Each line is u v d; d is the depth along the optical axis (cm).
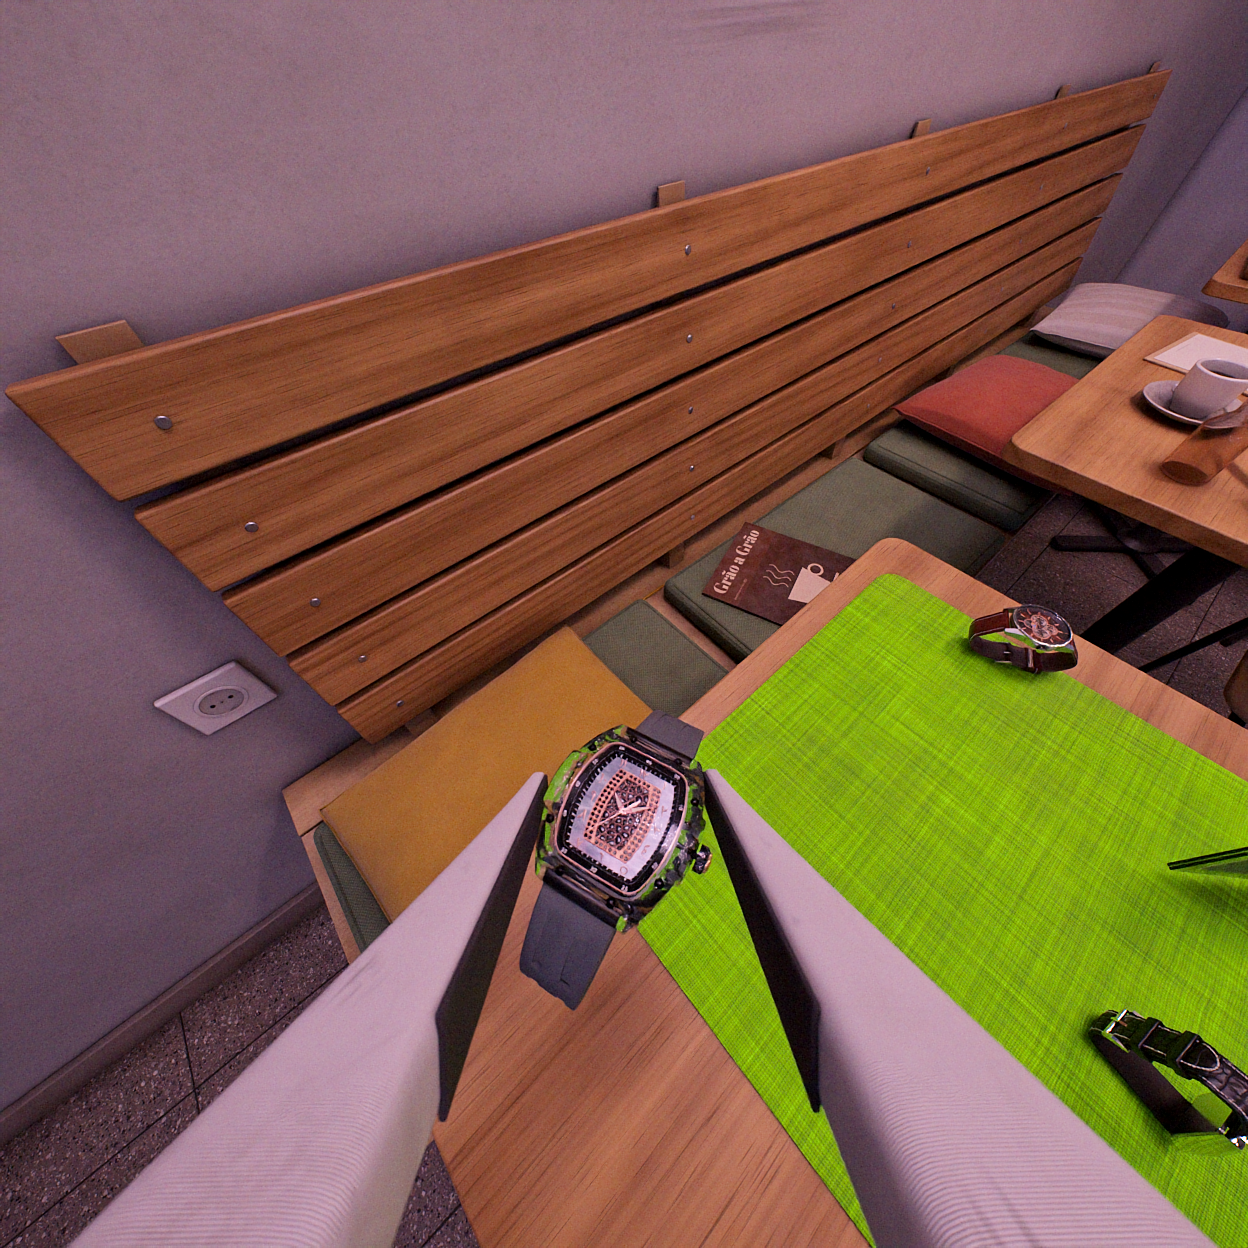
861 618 45.0
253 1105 5.1
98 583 41.4
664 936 30.2
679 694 72.7
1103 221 164.1
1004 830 33.5
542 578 67.6
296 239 36.6
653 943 30.0
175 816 61.3
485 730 58.1
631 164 49.6
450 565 56.9
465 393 47.8
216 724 56.2
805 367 82.2
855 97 63.2
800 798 35.2
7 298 29.7
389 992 6.5
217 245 34.1
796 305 72.8
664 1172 24.3
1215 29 127.7
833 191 65.8
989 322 123.5
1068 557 148.0
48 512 36.7
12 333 30.7
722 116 52.9
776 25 50.7
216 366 35.3
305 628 49.5
